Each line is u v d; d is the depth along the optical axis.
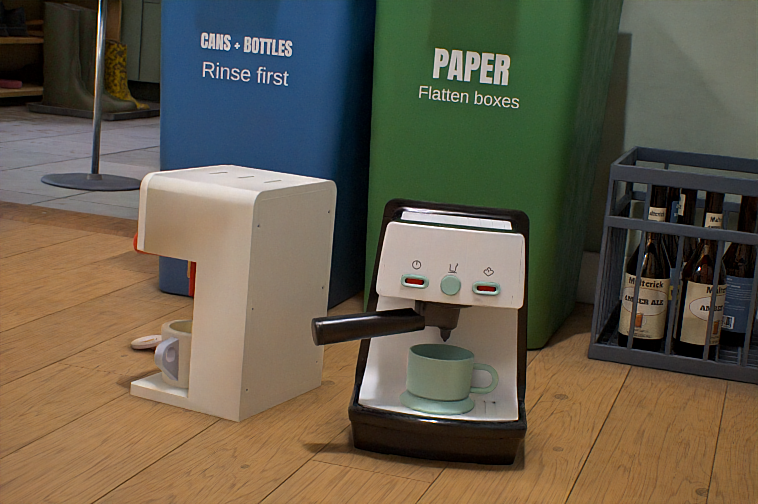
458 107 1.753
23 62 5.217
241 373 1.372
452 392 1.305
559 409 1.530
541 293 1.774
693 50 2.039
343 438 1.359
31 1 5.212
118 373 1.519
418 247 1.273
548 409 1.526
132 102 4.595
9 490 1.142
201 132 1.875
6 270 2.007
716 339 1.790
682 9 2.034
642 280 1.776
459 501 1.210
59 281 1.963
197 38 1.850
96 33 4.589
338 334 1.278
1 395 1.401
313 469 1.260
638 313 1.785
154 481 1.194
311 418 1.416
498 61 1.724
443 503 1.201
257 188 1.366
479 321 1.381
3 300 1.817
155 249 1.403
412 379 1.315
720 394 1.658
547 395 1.584
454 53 1.740
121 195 2.838
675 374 1.737
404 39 1.758
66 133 3.931
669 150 2.021
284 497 1.182
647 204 1.725
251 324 1.373
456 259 1.271
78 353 1.587
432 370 1.299
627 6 2.059
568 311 2.007
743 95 2.026
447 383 1.301
